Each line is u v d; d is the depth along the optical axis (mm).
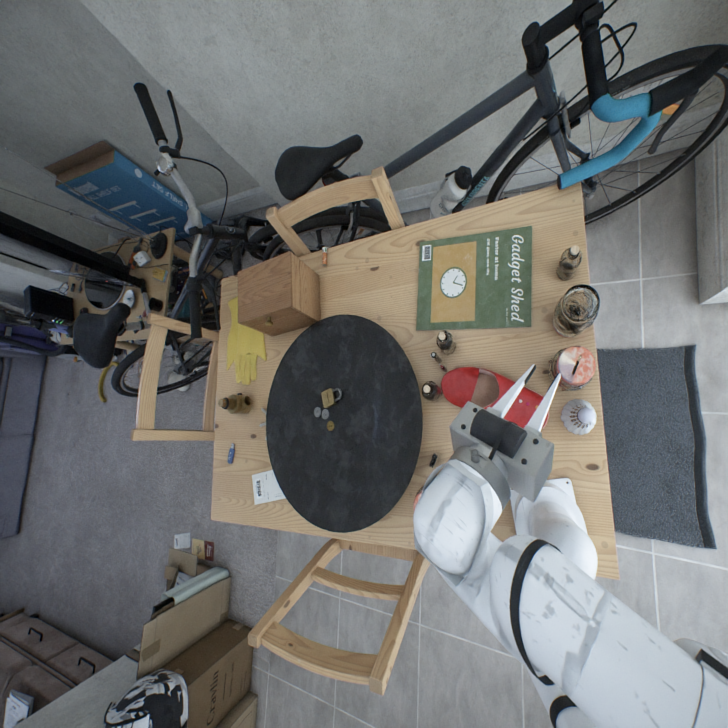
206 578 1851
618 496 1219
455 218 846
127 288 1965
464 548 318
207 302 1685
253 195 2071
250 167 1503
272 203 2136
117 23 993
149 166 1910
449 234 848
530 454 356
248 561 1922
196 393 2263
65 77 1450
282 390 947
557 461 694
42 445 3057
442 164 1413
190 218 978
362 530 865
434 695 1421
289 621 1764
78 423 2854
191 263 976
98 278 1903
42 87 1509
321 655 756
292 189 902
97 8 965
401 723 1467
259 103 1190
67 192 2064
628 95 1083
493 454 362
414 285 875
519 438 356
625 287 1283
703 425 1146
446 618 1432
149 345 1126
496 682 1328
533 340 738
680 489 1152
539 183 1457
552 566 271
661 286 1237
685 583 1130
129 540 2401
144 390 1122
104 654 2371
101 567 2501
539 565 272
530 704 1274
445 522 325
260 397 1060
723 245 1087
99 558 2524
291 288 858
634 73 767
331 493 857
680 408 1174
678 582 1137
